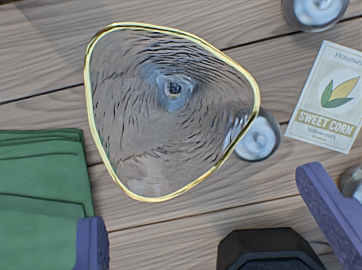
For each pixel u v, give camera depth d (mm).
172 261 459
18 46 363
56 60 368
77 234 150
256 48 361
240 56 364
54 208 407
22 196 403
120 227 441
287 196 427
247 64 367
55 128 395
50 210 408
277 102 381
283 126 390
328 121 385
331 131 389
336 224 141
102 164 412
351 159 403
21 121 393
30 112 389
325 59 362
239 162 407
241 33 356
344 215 140
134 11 350
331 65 364
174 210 431
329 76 368
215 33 356
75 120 391
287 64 366
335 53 359
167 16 351
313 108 380
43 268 440
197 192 422
